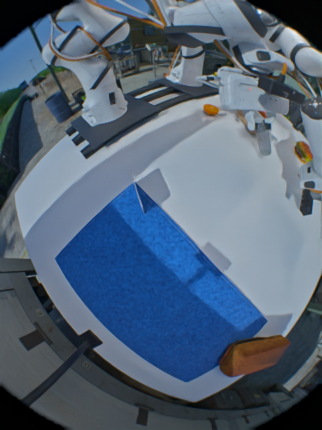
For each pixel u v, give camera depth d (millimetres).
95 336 249
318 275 252
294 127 443
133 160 375
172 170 363
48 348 178
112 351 242
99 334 257
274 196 339
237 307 265
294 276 271
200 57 279
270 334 225
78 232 325
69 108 1573
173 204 339
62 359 182
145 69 2251
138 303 280
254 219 324
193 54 266
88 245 316
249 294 275
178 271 297
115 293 287
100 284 292
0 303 138
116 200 342
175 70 405
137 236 319
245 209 331
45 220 341
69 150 405
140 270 300
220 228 322
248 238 312
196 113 430
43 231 332
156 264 303
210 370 209
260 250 303
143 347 245
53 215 343
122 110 375
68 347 250
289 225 314
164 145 386
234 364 158
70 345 266
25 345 110
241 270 294
